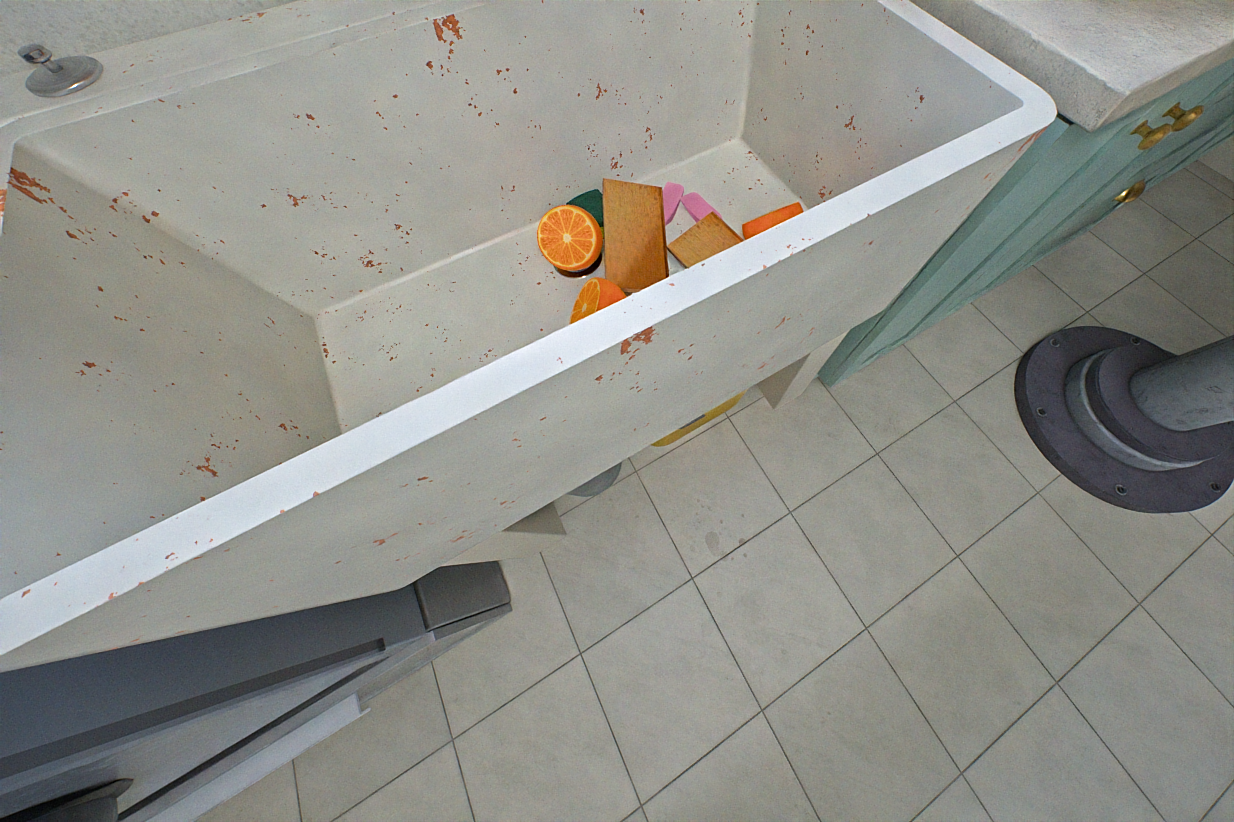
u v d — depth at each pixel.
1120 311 1.284
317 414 0.520
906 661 0.903
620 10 0.513
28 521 0.246
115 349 0.340
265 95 0.410
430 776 0.822
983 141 0.351
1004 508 1.037
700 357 0.379
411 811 0.800
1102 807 0.804
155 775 0.417
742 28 0.616
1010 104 0.385
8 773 0.247
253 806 0.803
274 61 0.397
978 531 1.015
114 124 0.374
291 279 0.564
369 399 0.568
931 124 0.458
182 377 0.381
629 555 0.991
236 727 0.435
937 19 0.448
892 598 0.954
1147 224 1.434
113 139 0.381
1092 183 0.690
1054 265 1.358
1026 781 0.820
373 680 0.636
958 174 0.344
